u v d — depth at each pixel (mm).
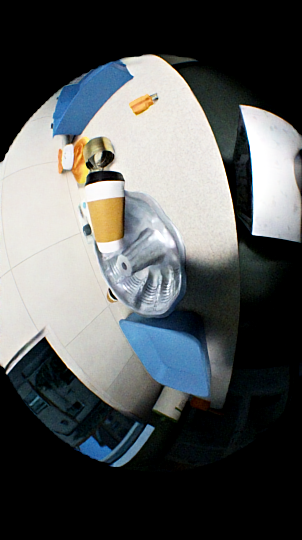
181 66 336
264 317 989
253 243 861
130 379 554
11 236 196
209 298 299
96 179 134
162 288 308
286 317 832
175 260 293
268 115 118
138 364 623
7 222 175
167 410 443
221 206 212
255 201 279
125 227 319
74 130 252
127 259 230
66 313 356
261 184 250
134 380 576
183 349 428
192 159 203
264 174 232
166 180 246
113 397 439
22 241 235
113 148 271
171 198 257
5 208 158
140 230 318
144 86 153
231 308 276
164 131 200
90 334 424
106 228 166
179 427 1018
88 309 435
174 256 293
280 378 739
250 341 1167
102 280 505
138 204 239
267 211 268
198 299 317
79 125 244
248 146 238
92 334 431
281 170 192
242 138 335
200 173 207
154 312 273
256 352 1162
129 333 437
